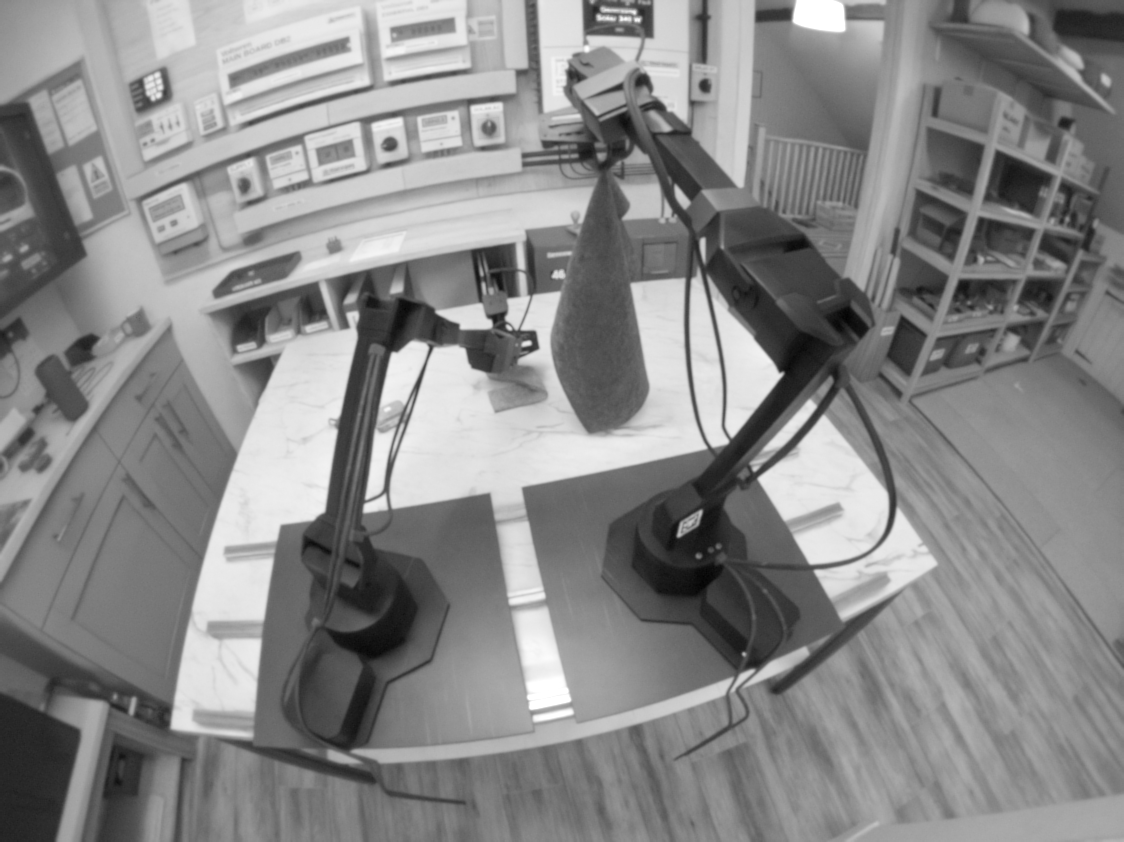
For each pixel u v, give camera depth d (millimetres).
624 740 1017
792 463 768
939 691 940
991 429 1805
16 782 310
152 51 700
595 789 912
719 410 887
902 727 892
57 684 554
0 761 300
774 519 650
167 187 989
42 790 353
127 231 1021
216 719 403
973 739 783
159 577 1028
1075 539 1197
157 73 739
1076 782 544
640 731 1034
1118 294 1764
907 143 1480
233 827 702
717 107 1298
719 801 850
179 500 1246
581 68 365
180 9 659
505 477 777
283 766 887
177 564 1144
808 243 315
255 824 727
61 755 434
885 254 1877
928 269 2006
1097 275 1891
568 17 908
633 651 513
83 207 887
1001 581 1167
